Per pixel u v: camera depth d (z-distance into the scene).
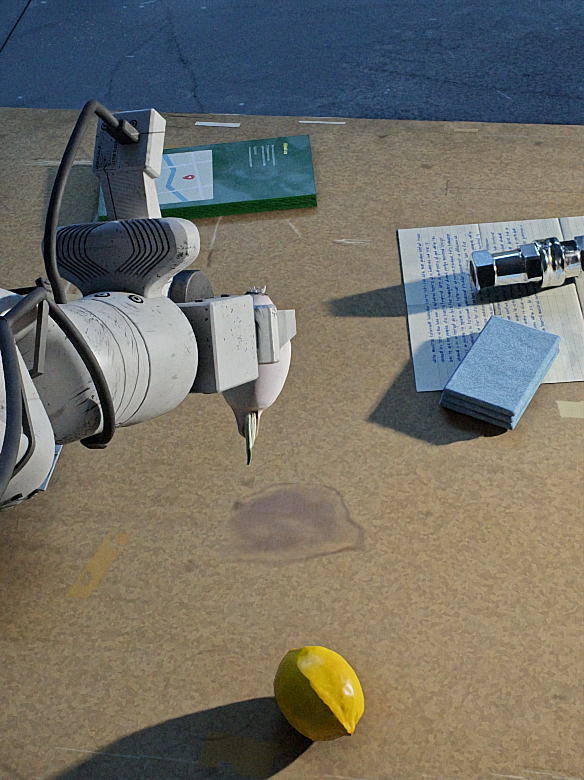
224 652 0.886
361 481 0.983
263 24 3.150
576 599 0.894
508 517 0.948
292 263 1.167
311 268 1.160
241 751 0.833
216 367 0.714
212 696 0.863
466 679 0.857
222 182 1.235
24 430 0.525
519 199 1.206
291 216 1.215
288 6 3.200
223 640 0.893
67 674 0.884
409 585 0.913
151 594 0.925
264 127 1.319
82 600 0.926
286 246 1.184
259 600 0.914
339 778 0.815
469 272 1.117
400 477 0.982
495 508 0.955
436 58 2.984
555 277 1.093
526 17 3.078
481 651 0.871
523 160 1.247
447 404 1.023
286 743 0.835
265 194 1.216
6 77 3.072
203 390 0.719
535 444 0.995
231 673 0.874
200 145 1.280
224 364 0.723
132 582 0.933
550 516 0.946
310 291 1.139
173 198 1.223
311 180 1.226
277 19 3.161
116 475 1.006
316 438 1.017
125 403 0.640
